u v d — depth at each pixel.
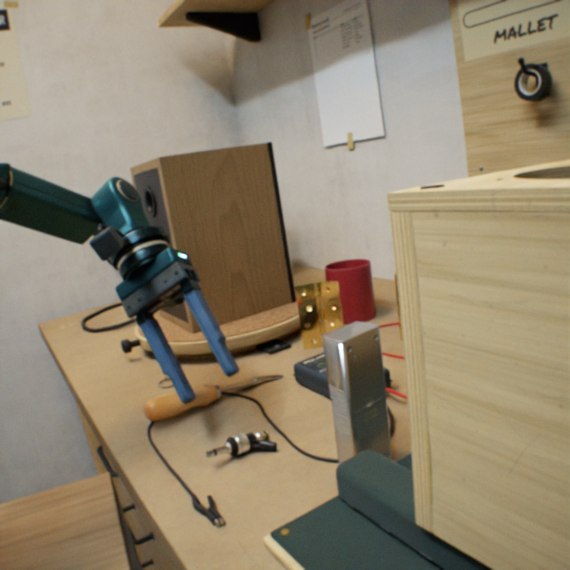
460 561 0.280
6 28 1.138
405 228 0.245
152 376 0.767
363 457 0.386
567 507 0.202
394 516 0.328
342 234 1.236
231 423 0.582
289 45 1.206
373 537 0.343
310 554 0.337
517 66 0.716
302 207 1.351
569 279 0.179
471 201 0.208
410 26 0.886
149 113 1.374
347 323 0.865
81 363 0.878
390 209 0.250
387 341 0.761
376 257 1.152
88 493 0.600
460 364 0.237
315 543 0.347
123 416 0.640
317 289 0.755
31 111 1.208
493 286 0.210
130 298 0.539
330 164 1.202
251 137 1.477
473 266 0.216
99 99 1.295
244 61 1.398
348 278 0.842
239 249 0.835
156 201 0.803
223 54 1.463
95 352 0.930
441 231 0.226
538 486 0.214
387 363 0.681
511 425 0.219
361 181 1.126
